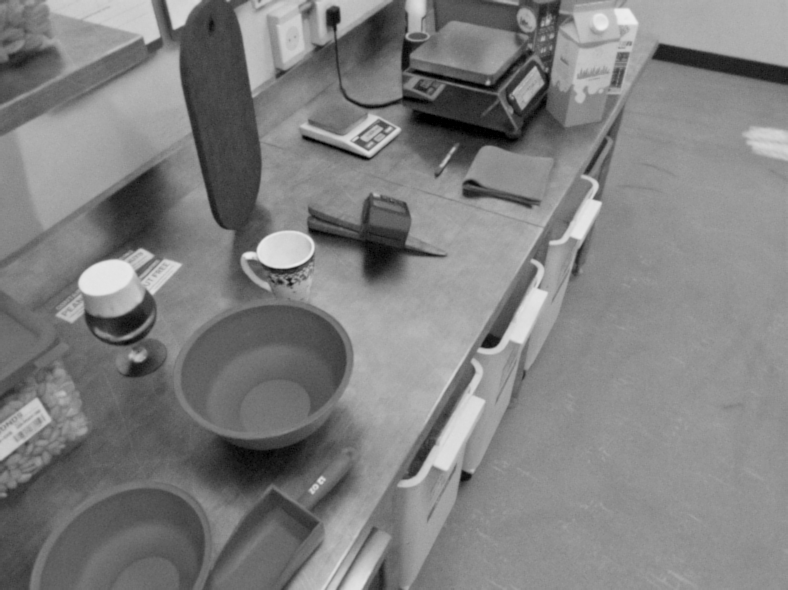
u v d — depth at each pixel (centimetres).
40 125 100.4
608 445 191.7
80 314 107.1
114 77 109.5
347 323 105.0
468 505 178.5
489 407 153.6
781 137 314.0
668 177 291.0
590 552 168.7
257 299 109.3
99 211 113.4
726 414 199.1
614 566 166.0
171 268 115.1
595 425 196.8
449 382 96.2
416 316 105.9
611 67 141.1
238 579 75.4
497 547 169.9
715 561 166.6
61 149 105.1
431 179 134.2
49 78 67.6
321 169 137.3
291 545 78.3
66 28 77.0
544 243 155.7
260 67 142.3
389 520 95.6
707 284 240.7
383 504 85.0
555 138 145.2
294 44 144.8
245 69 115.2
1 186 98.0
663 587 162.1
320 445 88.6
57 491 84.1
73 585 72.0
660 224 266.7
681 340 221.0
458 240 119.8
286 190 132.0
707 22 352.4
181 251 118.5
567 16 159.7
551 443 192.4
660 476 184.2
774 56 347.0
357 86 164.4
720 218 269.1
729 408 200.6
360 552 84.2
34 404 79.1
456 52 145.4
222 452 88.0
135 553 76.9
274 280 101.2
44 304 109.0
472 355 103.1
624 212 272.9
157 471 86.0
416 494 119.1
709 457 188.4
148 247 119.5
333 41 160.5
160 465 86.7
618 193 282.7
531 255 119.8
